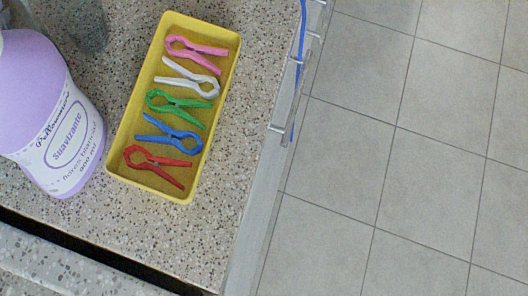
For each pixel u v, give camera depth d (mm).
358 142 1630
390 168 1602
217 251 629
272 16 730
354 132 1640
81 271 623
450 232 1537
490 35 1742
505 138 1627
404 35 1747
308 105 1672
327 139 1634
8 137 487
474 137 1629
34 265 626
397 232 1539
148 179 654
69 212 646
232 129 678
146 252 629
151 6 738
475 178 1588
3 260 629
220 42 713
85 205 649
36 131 513
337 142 1631
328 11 1015
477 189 1577
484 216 1551
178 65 692
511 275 1496
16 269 626
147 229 638
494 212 1554
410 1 1788
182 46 713
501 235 1532
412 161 1608
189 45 702
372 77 1700
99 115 650
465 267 1505
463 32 1747
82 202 650
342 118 1656
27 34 493
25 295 696
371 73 1704
